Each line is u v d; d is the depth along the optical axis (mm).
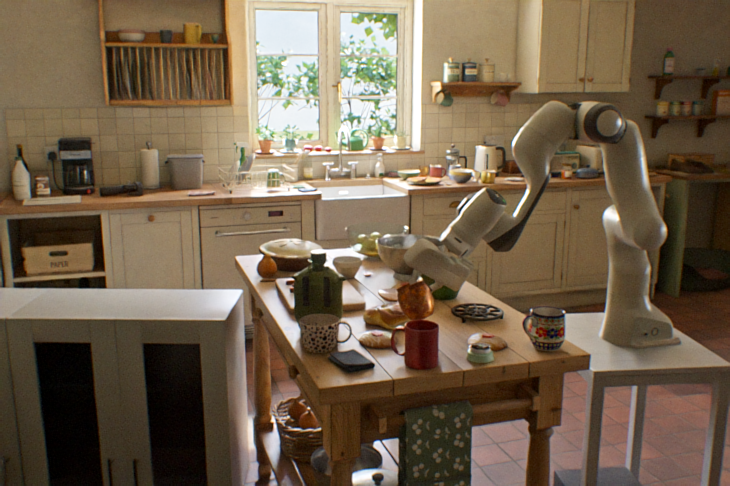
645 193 1988
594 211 5029
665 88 5673
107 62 4443
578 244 5046
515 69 5257
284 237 4387
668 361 1959
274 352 4311
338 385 1633
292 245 2625
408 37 5140
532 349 1851
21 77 4320
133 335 2532
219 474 2649
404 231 4608
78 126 4460
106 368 2563
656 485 2894
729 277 5588
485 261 4845
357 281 2478
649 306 2078
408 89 5218
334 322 1873
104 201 4058
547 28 4928
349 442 1724
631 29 5122
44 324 2531
